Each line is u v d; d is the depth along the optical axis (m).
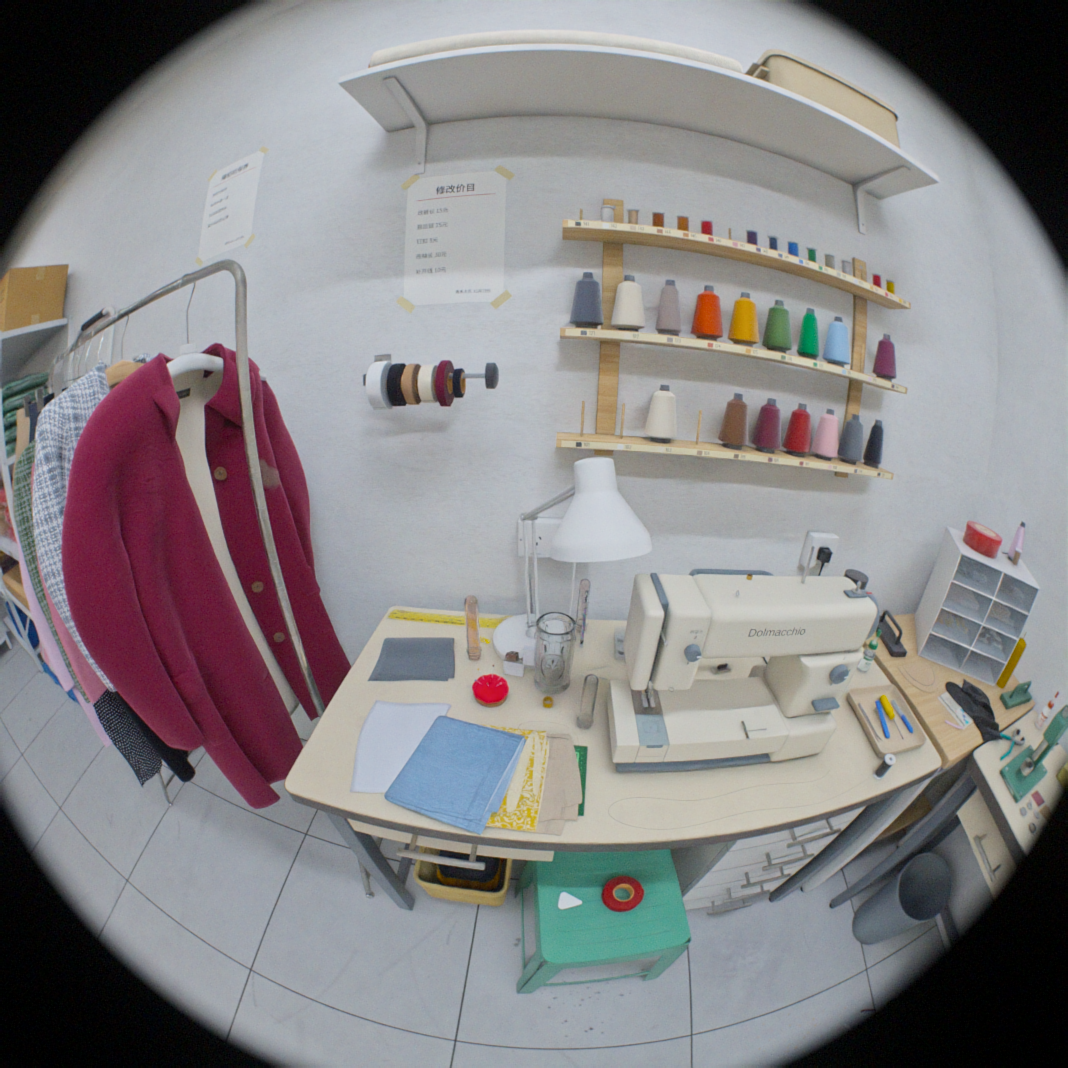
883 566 0.895
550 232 0.685
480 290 0.741
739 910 0.743
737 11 0.288
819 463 0.720
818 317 0.686
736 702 0.582
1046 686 0.347
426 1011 0.478
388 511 0.944
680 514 0.892
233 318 0.775
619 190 0.635
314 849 0.933
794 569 0.921
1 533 0.725
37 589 0.406
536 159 0.619
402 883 0.759
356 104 0.547
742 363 0.752
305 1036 0.271
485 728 0.608
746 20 0.304
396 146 0.609
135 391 0.368
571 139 0.593
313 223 0.685
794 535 0.886
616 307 0.678
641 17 0.379
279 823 0.989
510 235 0.693
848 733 0.562
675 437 0.827
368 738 0.603
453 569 0.989
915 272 0.576
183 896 0.558
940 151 0.326
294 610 0.782
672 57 0.312
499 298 0.745
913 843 0.455
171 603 0.473
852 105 0.278
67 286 0.664
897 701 0.592
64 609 0.359
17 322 0.424
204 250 0.694
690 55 0.311
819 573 0.864
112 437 0.333
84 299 0.706
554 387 0.809
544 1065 0.316
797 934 0.584
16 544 0.727
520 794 0.509
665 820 0.474
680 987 0.533
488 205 0.668
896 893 0.423
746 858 0.599
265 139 0.567
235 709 0.601
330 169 0.628
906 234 0.536
